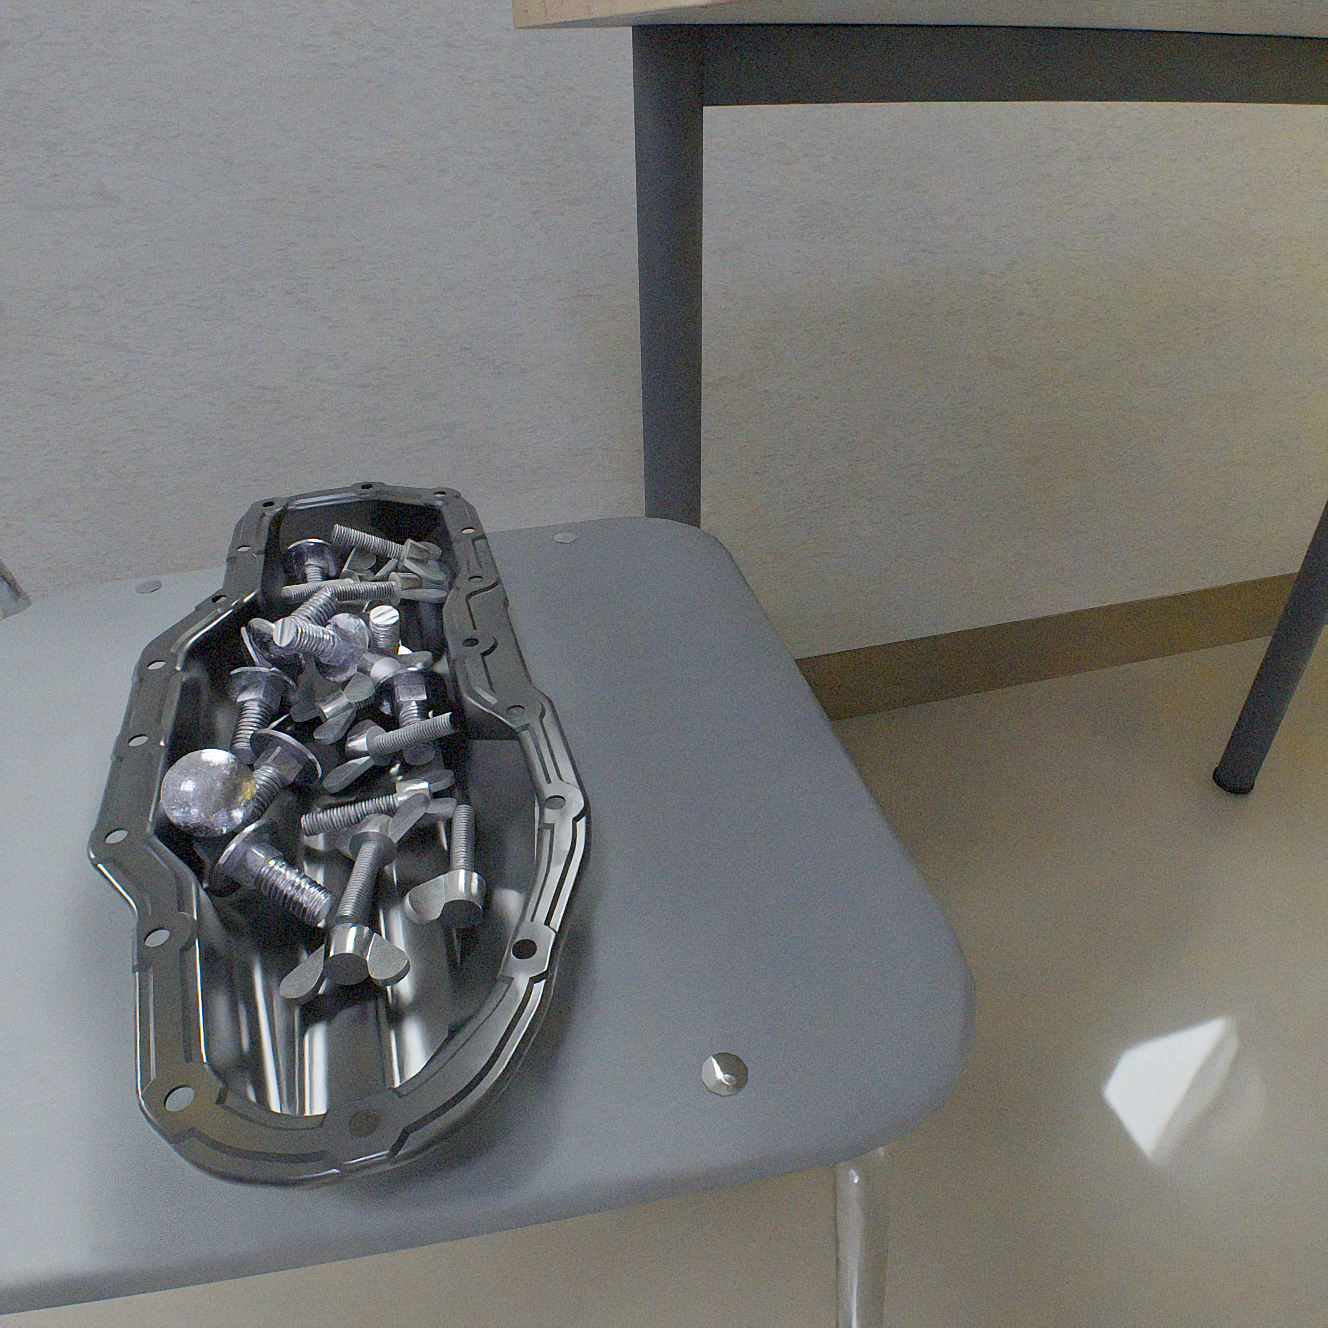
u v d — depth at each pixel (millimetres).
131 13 599
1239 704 1154
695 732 389
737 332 841
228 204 679
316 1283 626
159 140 644
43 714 405
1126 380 984
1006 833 977
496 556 521
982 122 793
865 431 934
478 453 839
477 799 339
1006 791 1030
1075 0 185
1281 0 155
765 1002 281
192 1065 224
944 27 515
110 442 747
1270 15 228
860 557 1019
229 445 775
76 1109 253
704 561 512
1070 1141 702
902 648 1104
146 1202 232
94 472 757
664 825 344
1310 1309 596
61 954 297
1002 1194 670
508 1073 225
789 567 1001
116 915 311
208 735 376
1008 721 1134
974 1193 672
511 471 857
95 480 760
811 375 884
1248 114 852
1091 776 1048
